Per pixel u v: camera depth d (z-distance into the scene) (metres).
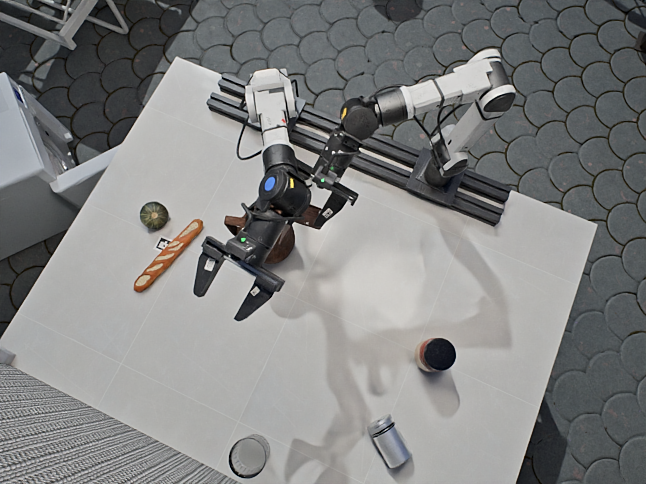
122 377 1.151
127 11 2.359
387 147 1.263
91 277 1.218
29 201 1.748
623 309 1.941
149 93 2.233
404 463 1.093
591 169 2.107
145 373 1.153
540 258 1.220
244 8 2.357
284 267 1.220
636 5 2.338
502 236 1.236
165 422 1.122
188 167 1.298
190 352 1.165
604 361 1.887
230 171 1.293
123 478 0.814
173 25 2.334
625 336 1.911
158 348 1.168
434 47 2.286
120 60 2.283
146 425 1.121
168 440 1.111
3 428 0.790
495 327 1.174
